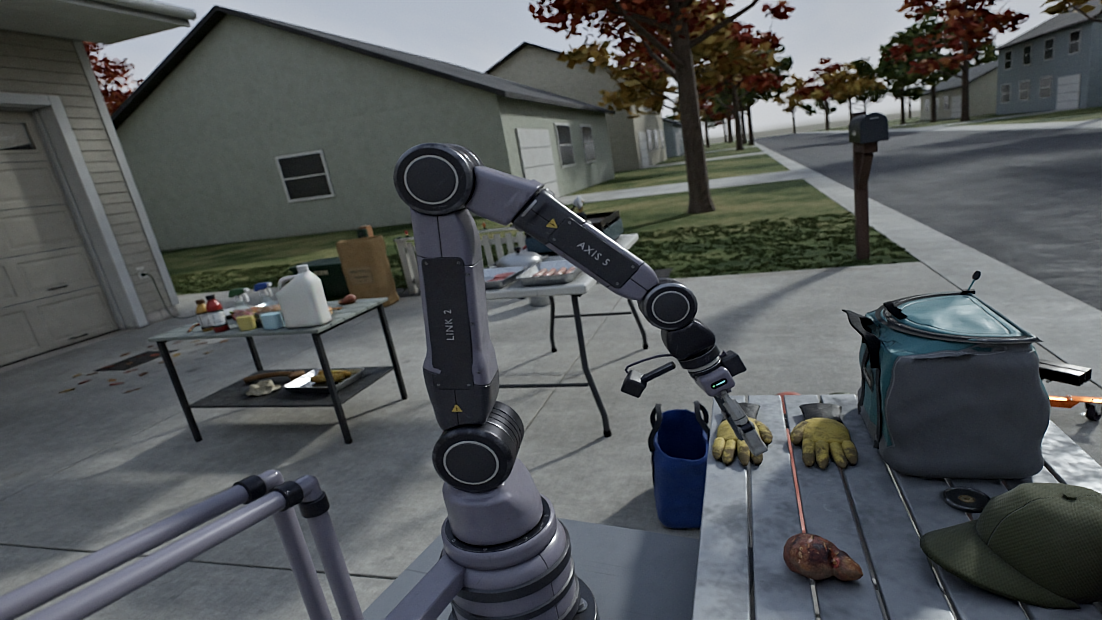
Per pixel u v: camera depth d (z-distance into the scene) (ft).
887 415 2.838
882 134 13.474
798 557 2.308
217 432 9.874
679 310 2.048
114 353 16.639
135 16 17.020
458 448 2.220
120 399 12.365
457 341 2.149
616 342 11.762
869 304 12.023
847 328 10.808
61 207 18.576
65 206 18.688
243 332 8.606
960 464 2.762
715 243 21.324
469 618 2.358
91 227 18.921
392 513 6.775
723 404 2.147
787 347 10.268
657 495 5.875
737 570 2.435
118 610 5.734
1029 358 2.569
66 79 18.295
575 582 2.610
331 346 14.311
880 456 3.112
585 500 6.523
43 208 18.098
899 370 2.749
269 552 6.344
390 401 10.226
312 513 1.656
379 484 7.464
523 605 2.315
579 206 8.467
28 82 17.315
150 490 8.128
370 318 16.732
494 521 2.279
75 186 18.547
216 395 9.789
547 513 2.473
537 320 14.171
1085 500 2.167
